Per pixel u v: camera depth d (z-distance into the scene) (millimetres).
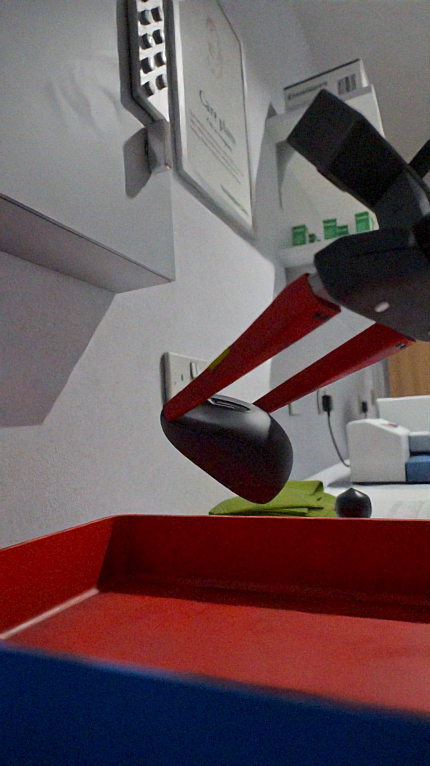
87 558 425
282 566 398
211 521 428
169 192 550
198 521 434
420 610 338
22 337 439
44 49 381
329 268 206
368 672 260
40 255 441
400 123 2435
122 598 402
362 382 2383
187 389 284
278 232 1252
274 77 1367
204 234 826
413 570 357
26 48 363
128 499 560
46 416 456
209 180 849
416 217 233
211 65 910
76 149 406
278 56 1435
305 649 291
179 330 712
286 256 1195
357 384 2230
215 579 421
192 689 148
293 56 1629
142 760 152
